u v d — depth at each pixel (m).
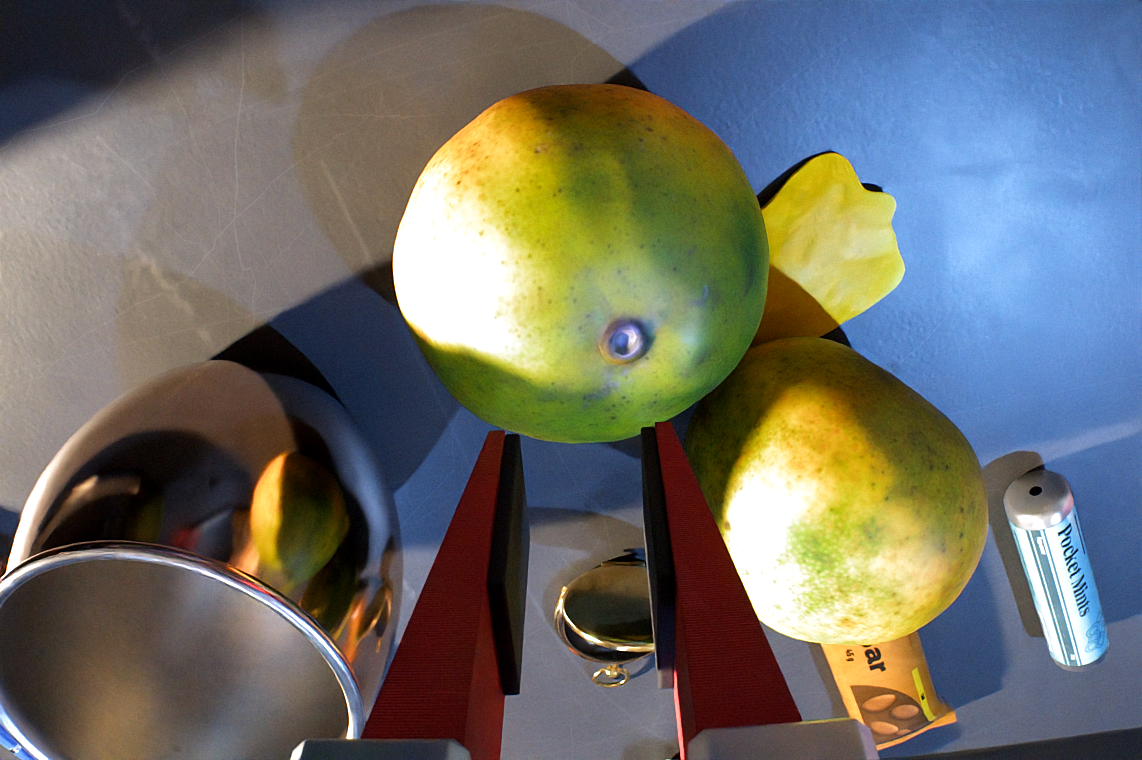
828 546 0.189
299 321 0.243
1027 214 0.239
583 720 0.322
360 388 0.254
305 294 0.240
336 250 0.235
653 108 0.182
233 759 0.219
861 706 0.307
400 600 0.217
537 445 0.265
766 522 0.195
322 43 0.210
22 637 0.200
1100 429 0.275
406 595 0.290
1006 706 0.336
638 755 0.333
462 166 0.179
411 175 0.226
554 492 0.273
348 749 0.076
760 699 0.083
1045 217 0.240
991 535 0.292
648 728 0.326
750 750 0.074
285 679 0.245
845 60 0.218
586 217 0.171
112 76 0.209
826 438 0.191
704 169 0.180
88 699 0.214
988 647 0.319
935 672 0.323
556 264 0.171
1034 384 0.265
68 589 0.226
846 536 0.188
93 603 0.234
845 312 0.246
